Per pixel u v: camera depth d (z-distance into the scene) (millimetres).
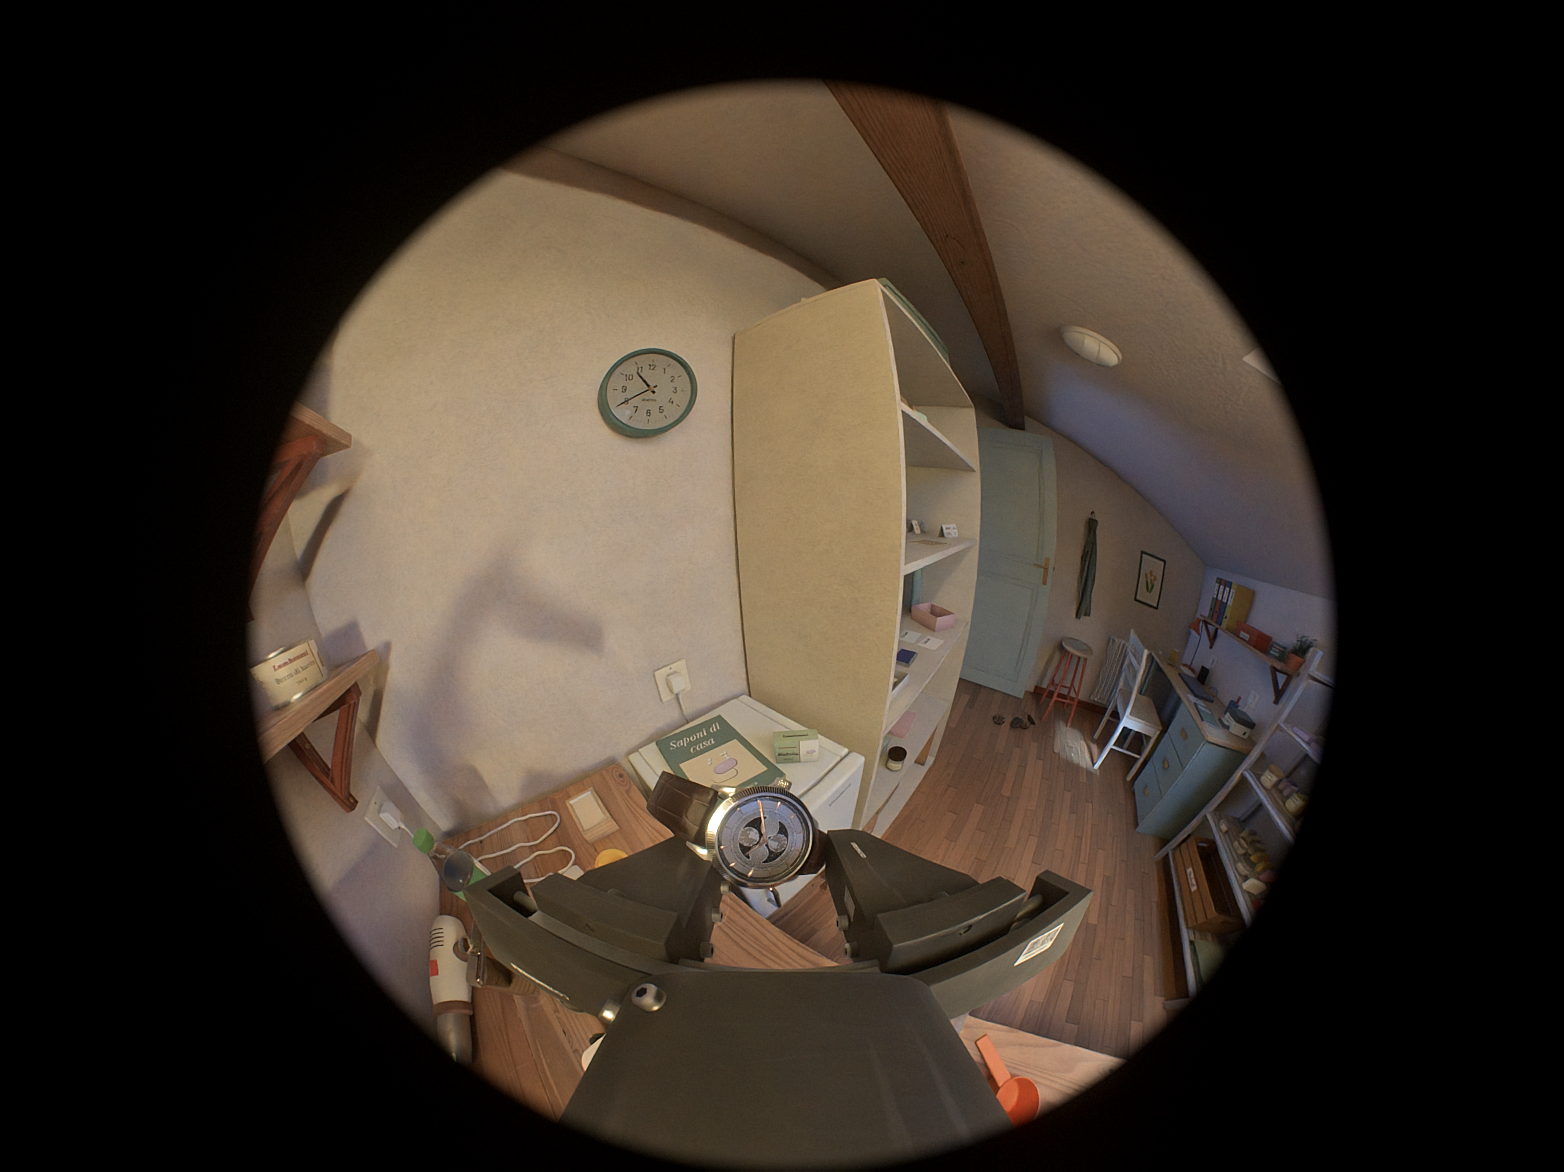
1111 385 333
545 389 277
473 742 307
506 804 357
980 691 2175
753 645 796
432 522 191
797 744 570
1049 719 1679
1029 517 1601
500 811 339
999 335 485
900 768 1039
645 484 525
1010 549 1795
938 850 1027
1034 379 779
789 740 571
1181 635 764
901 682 773
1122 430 514
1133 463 651
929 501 1175
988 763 1474
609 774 516
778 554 645
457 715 279
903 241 261
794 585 642
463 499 235
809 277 553
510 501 320
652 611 616
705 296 393
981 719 1863
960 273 253
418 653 202
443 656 254
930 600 1323
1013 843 910
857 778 598
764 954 216
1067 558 1568
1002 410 1491
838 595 576
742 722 714
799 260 482
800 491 557
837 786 532
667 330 392
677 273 299
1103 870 450
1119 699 1083
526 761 414
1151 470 522
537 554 395
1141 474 652
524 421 277
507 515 324
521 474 319
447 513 214
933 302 594
